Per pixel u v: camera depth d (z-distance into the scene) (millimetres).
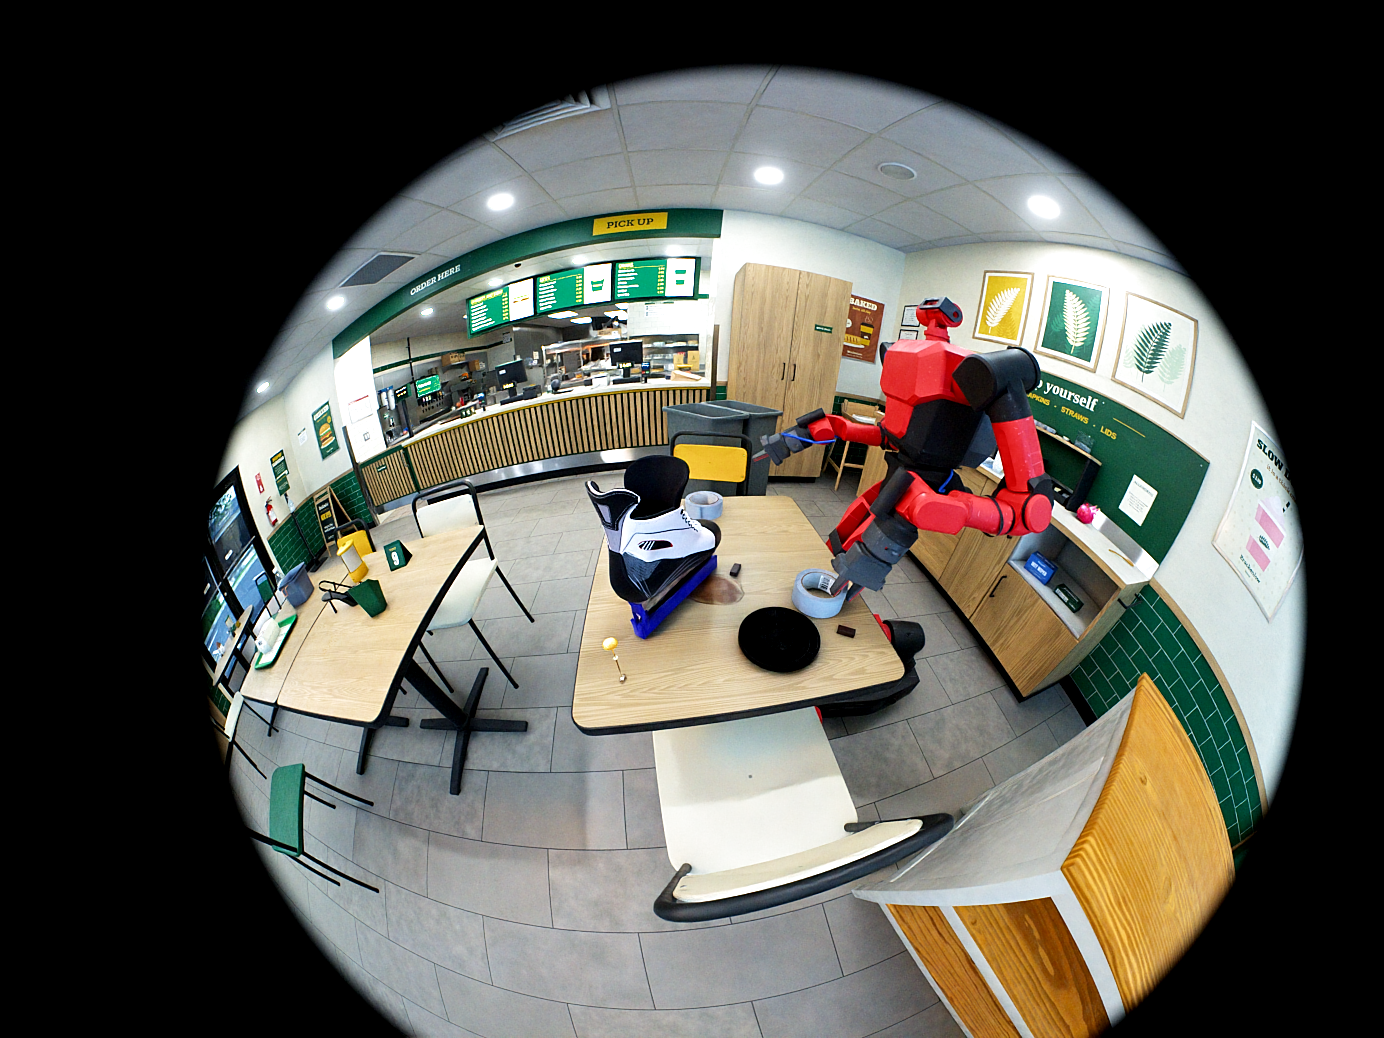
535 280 2194
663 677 519
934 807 1010
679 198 1077
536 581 1752
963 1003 301
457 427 2124
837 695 525
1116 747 321
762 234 1569
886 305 2170
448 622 899
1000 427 433
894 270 1867
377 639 463
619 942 609
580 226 1143
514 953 463
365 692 364
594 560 1936
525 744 1054
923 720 1301
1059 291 700
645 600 500
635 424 2758
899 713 1325
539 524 2241
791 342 2051
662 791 630
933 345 456
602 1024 352
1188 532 555
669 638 580
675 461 449
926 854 702
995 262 980
